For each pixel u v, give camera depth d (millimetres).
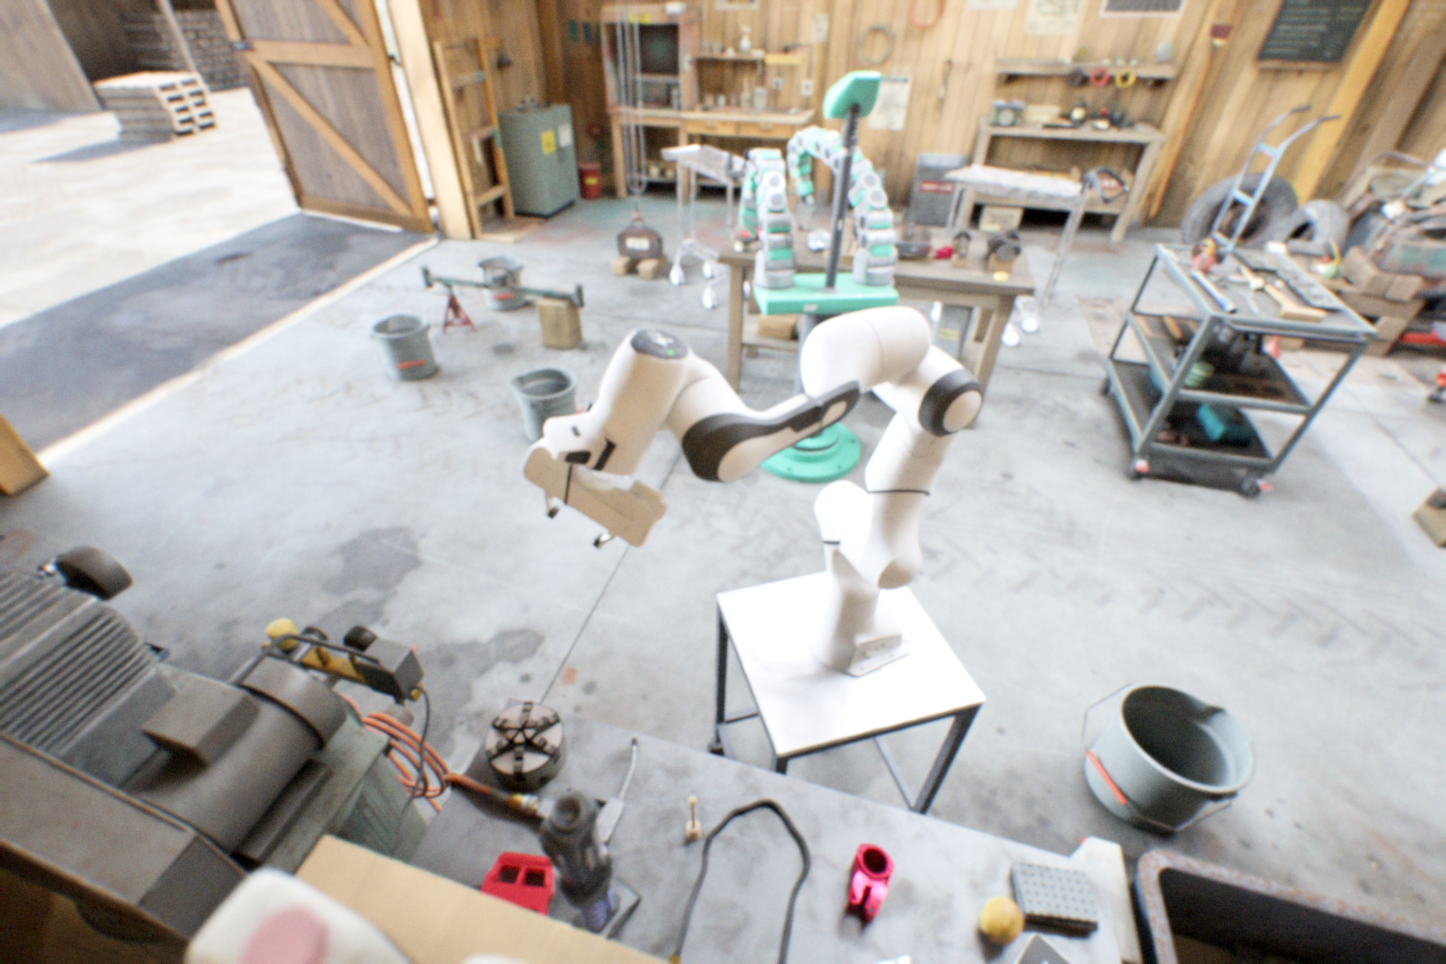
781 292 2646
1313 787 1897
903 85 6029
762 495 2970
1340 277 3842
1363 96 5178
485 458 3204
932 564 2619
